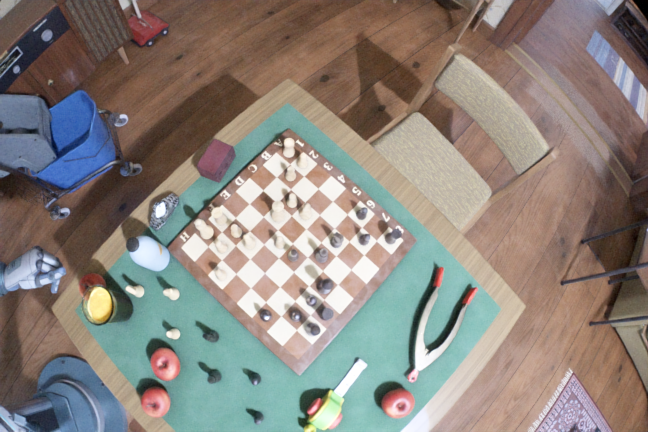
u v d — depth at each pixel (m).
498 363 1.512
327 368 0.735
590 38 2.156
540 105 1.841
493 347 0.773
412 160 1.164
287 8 1.802
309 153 0.807
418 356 0.730
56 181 1.218
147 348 0.708
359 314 0.762
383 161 0.834
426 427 0.725
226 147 0.754
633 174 1.829
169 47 1.690
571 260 1.653
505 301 0.797
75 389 1.201
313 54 1.739
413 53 1.804
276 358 0.731
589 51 2.089
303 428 0.706
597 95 1.968
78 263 1.434
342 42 1.774
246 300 0.735
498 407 1.471
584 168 1.789
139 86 1.629
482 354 0.767
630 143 1.924
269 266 0.752
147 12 1.673
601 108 1.942
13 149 0.906
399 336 0.760
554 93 1.886
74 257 1.437
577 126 1.853
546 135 1.795
